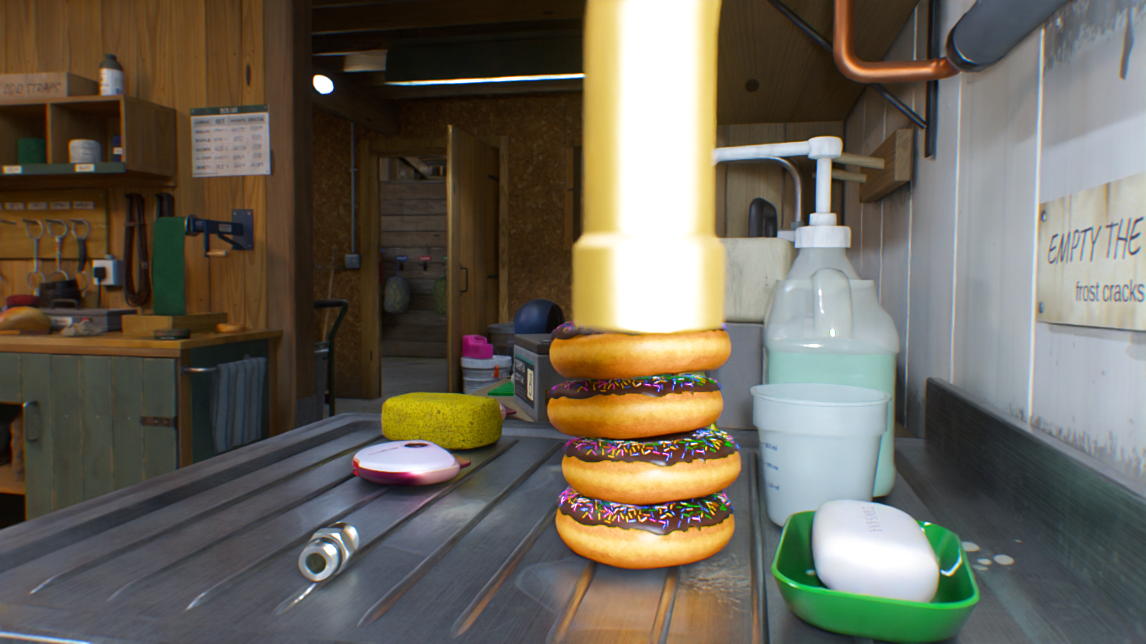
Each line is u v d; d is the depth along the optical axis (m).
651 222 0.123
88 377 2.270
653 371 0.413
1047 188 0.505
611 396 0.427
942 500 0.549
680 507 0.433
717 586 0.411
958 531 0.491
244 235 2.697
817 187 0.659
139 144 2.570
